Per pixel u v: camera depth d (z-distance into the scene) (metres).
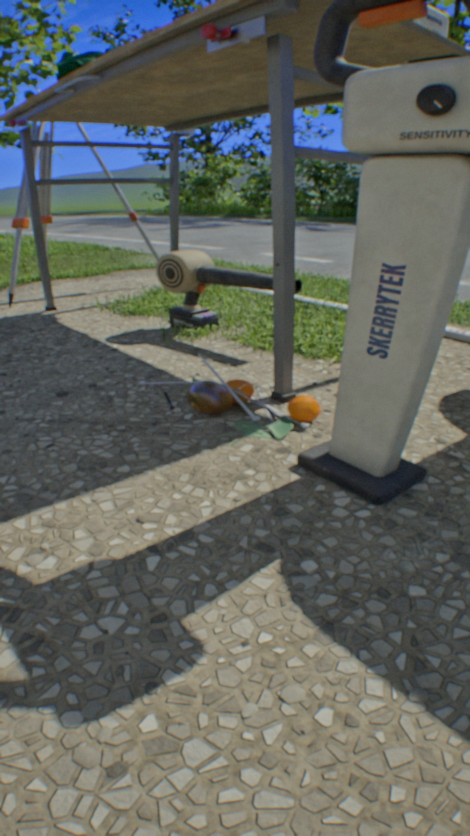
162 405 0.864
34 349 1.182
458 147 0.336
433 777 0.275
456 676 0.358
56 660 0.376
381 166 0.408
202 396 0.783
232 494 0.612
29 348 1.191
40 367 1.056
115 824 0.246
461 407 0.860
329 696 0.347
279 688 0.355
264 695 0.349
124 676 0.364
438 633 0.402
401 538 0.529
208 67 0.767
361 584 0.464
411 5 0.307
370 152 0.402
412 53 0.634
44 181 1.296
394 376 0.514
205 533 0.540
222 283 1.160
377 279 0.474
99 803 0.260
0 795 0.259
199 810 0.258
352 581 0.469
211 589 0.460
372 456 0.594
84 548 0.514
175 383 0.963
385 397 0.537
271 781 0.279
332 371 1.029
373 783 0.275
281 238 0.698
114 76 0.750
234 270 1.129
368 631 0.409
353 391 0.572
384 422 0.555
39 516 0.565
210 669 0.373
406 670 0.367
